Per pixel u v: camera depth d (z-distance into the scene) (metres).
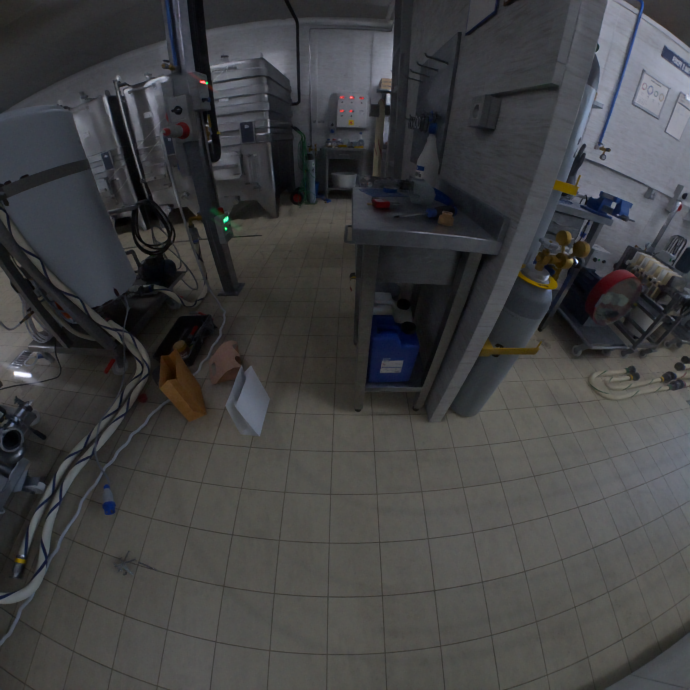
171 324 1.546
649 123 0.961
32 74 1.576
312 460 0.972
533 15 0.275
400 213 0.648
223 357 1.258
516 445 1.025
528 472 0.927
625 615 0.455
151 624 0.465
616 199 0.849
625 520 0.710
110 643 0.384
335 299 1.803
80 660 0.313
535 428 1.085
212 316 1.620
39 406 0.959
